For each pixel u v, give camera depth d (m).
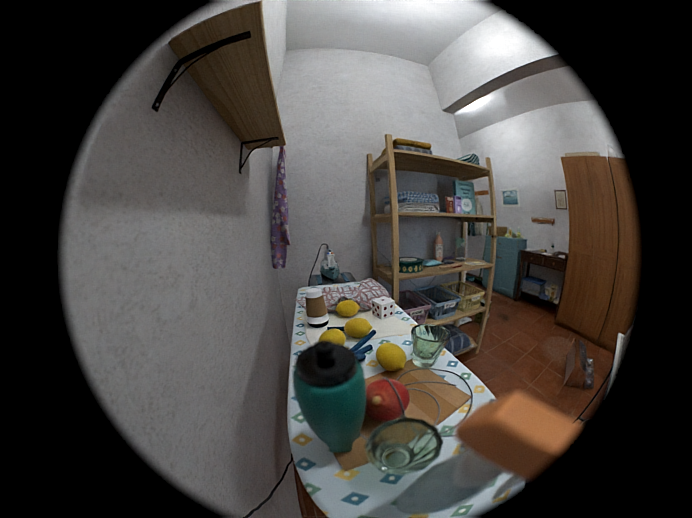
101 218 0.073
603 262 0.622
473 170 1.293
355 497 0.088
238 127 0.487
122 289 0.118
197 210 0.354
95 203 0.055
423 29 0.727
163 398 0.128
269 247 1.206
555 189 1.567
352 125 1.382
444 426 0.195
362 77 1.307
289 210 1.403
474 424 0.050
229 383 0.379
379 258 1.591
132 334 0.119
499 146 2.478
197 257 0.355
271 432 0.519
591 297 0.798
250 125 0.497
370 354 0.423
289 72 1.174
